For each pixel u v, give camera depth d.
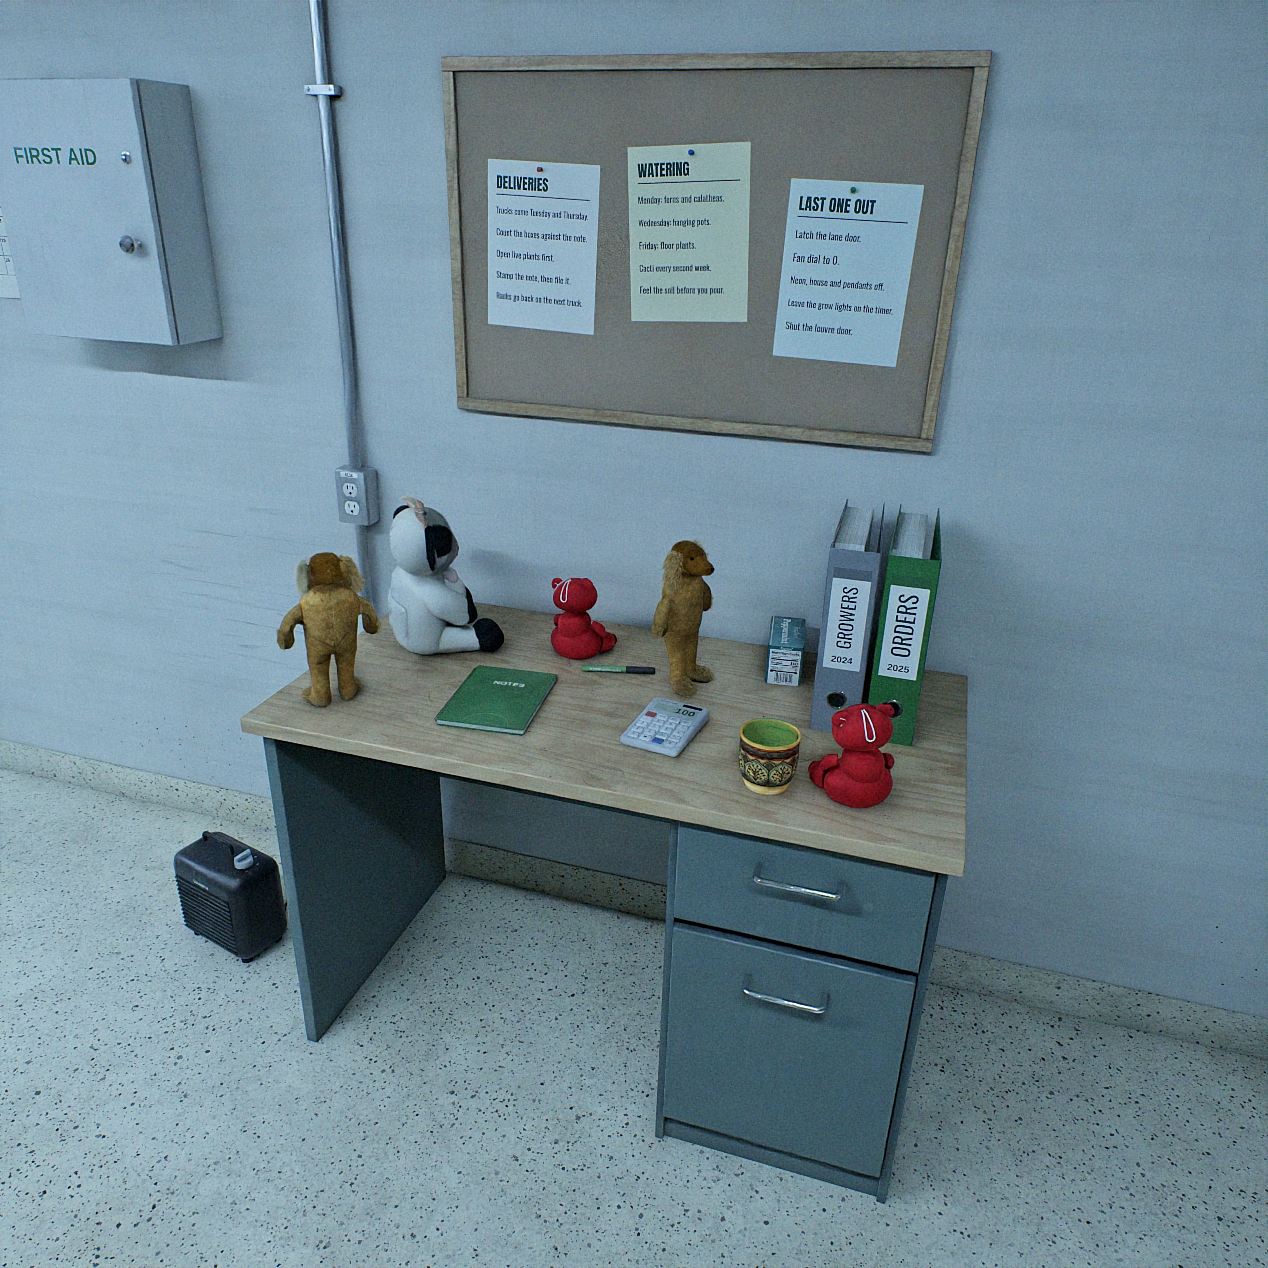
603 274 1.765
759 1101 1.644
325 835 1.872
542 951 2.208
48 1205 1.637
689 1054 1.651
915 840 1.370
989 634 1.816
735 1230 1.625
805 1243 1.608
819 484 1.805
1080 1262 1.590
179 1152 1.731
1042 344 1.606
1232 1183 1.724
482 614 2.056
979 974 2.102
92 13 1.879
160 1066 1.898
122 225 1.866
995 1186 1.708
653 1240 1.606
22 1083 1.855
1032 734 1.865
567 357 1.844
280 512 2.195
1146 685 1.766
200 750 2.564
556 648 1.866
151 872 2.426
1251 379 1.536
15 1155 1.718
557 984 2.117
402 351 1.955
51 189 1.882
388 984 2.106
